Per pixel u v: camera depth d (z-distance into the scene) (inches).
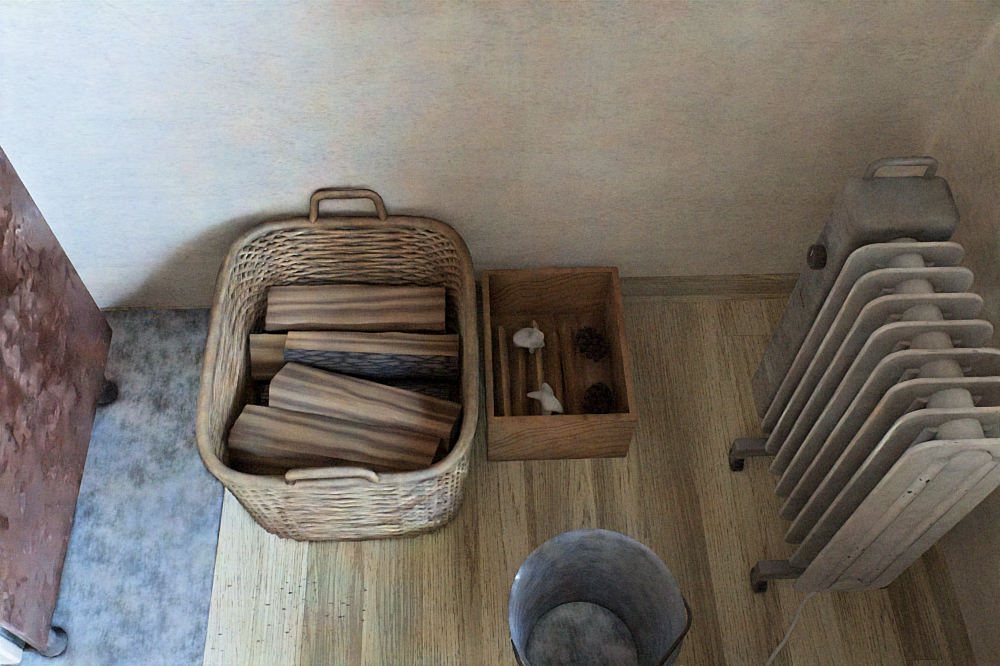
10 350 51.68
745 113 59.58
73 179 62.39
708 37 54.42
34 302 54.69
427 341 64.38
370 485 54.20
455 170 62.99
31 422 53.93
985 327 45.82
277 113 58.12
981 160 56.50
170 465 67.18
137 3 51.05
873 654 60.87
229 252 62.59
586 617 61.79
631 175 64.04
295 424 60.10
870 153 63.10
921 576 63.42
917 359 45.03
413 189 64.42
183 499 65.82
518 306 72.87
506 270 69.47
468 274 61.84
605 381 70.85
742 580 63.37
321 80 56.04
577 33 53.84
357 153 61.30
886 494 46.59
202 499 65.84
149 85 55.87
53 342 57.05
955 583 60.77
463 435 55.64
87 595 62.19
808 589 58.96
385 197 65.00
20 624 52.00
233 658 60.34
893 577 57.57
